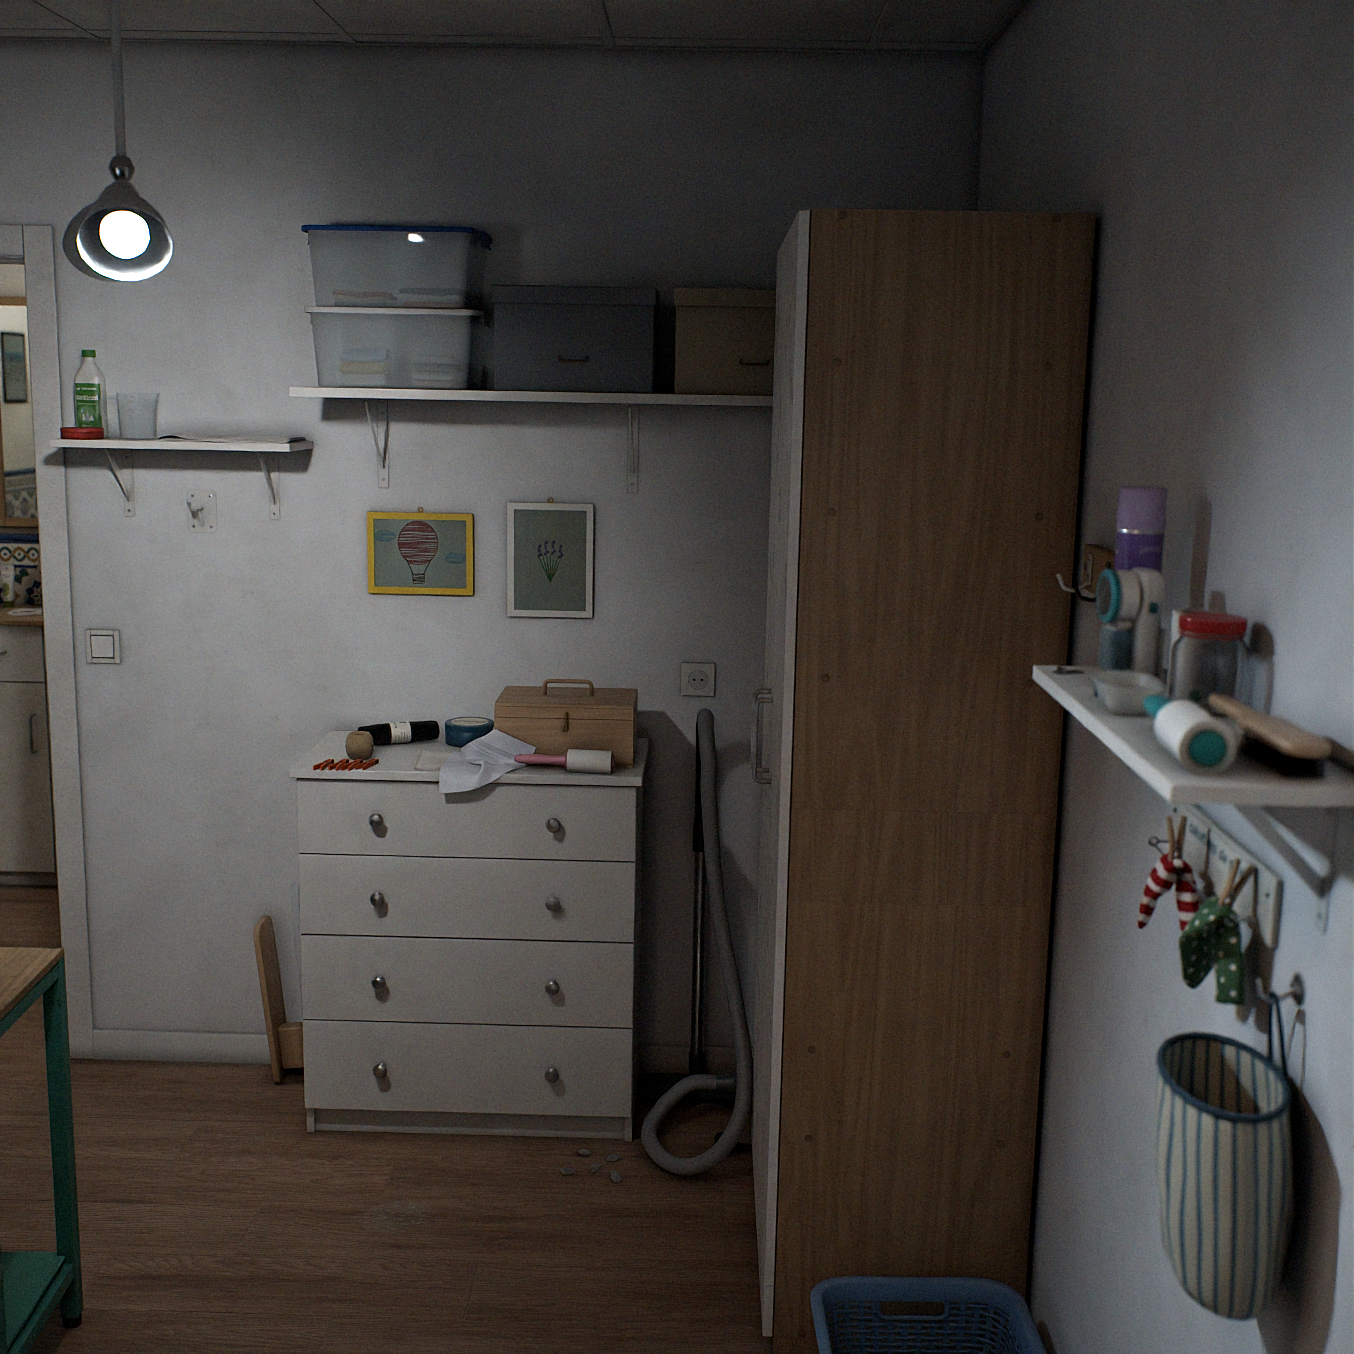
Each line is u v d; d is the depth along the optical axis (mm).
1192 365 2004
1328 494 1557
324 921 3614
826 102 3647
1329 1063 1523
